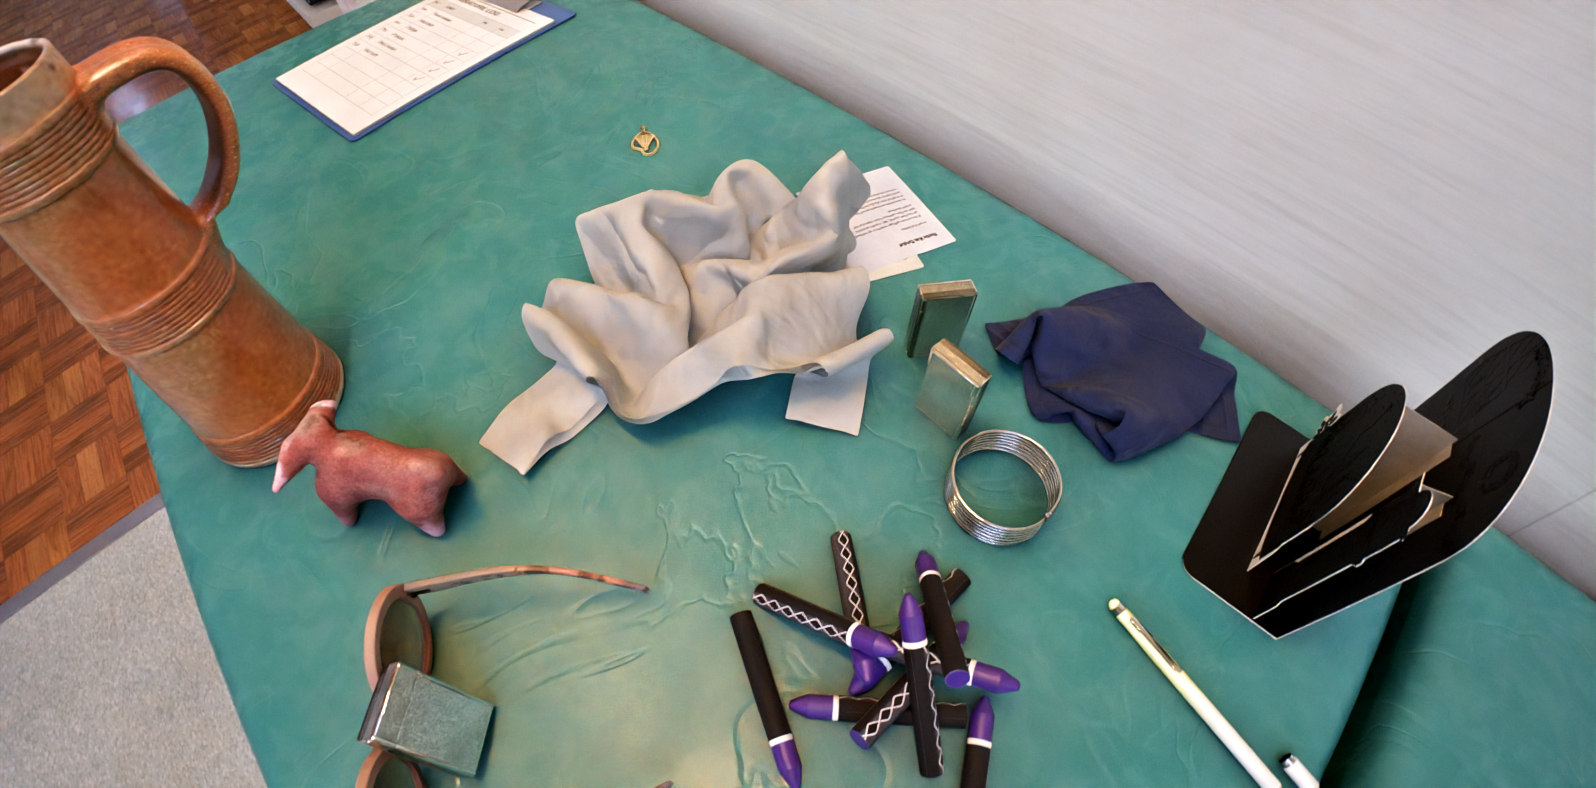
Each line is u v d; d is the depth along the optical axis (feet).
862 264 1.699
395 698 0.935
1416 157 1.114
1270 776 0.958
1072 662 1.120
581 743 1.063
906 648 1.023
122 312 1.015
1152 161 1.576
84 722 3.026
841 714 1.056
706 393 1.480
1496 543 1.191
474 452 1.403
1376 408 1.071
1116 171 1.670
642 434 1.421
